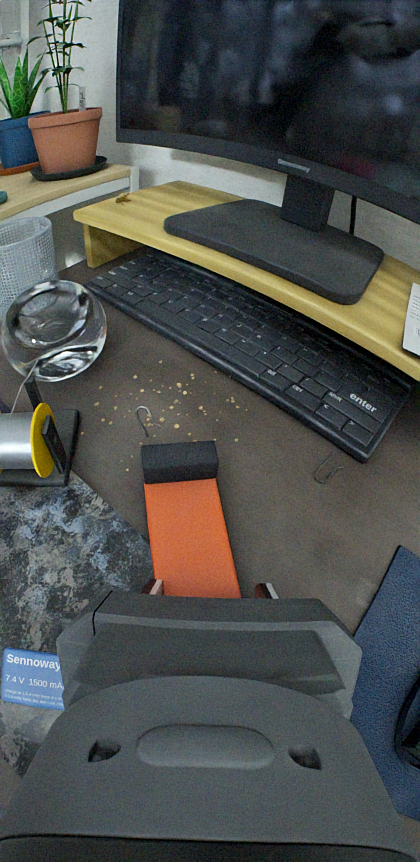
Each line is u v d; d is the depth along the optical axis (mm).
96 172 448
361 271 307
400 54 150
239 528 263
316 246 328
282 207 350
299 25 166
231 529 262
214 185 477
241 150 292
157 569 224
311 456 304
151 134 326
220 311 380
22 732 164
